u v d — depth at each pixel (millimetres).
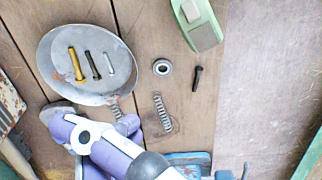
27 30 312
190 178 492
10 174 537
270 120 1774
